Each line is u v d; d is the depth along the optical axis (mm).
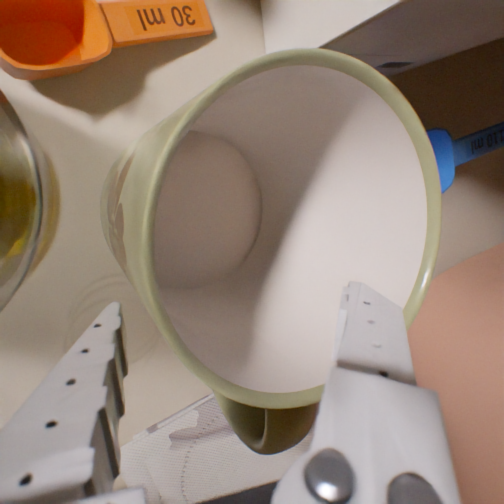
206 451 224
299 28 179
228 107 139
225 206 210
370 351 80
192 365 84
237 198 213
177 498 220
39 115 165
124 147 183
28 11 147
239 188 213
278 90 115
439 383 257
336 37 158
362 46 176
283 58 84
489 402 222
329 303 146
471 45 201
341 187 153
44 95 164
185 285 206
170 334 81
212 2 192
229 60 201
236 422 159
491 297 246
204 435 221
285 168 183
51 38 159
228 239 214
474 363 232
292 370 117
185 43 189
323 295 152
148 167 82
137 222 81
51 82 165
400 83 261
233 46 201
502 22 166
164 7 171
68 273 180
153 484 212
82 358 78
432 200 116
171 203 196
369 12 140
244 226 218
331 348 125
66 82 168
